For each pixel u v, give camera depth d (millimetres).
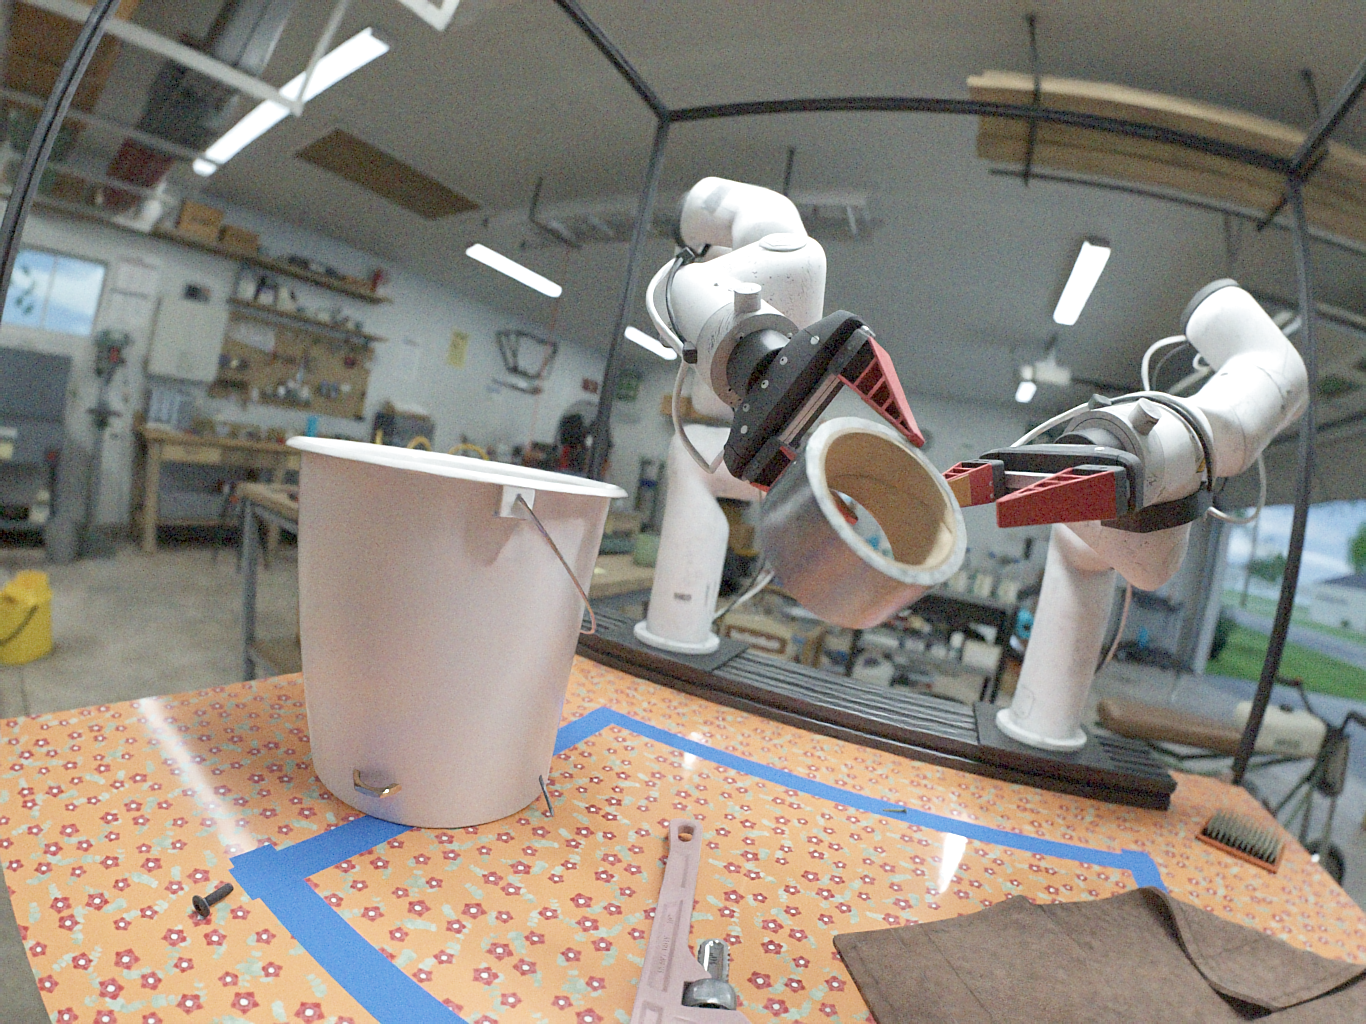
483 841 369
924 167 2355
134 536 3312
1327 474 2932
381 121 2494
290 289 4206
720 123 2371
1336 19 559
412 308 5578
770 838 443
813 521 247
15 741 237
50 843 184
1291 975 191
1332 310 1493
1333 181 917
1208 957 242
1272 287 2035
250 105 2162
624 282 980
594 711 650
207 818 283
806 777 566
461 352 6344
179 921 194
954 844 450
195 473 3821
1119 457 263
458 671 353
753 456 370
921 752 633
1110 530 389
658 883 364
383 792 340
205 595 2771
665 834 429
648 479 8561
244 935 208
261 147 2658
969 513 6909
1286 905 281
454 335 6190
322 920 245
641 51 1896
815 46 1706
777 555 273
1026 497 261
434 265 5175
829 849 434
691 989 243
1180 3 886
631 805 464
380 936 250
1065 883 380
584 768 514
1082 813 507
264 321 4109
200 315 3407
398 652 338
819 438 267
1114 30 1126
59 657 1513
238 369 3974
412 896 292
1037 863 414
